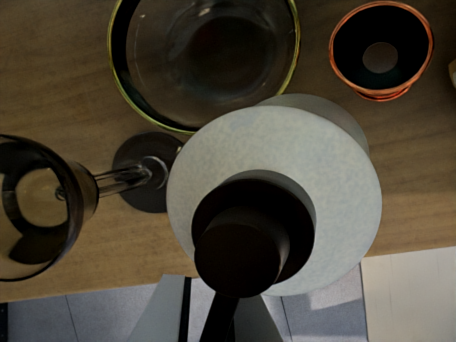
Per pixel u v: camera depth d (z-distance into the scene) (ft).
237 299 0.363
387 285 1.435
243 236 0.335
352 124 0.776
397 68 0.828
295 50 0.938
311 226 0.394
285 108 0.487
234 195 0.402
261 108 0.490
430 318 1.412
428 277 1.400
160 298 0.418
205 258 0.344
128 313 4.779
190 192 0.493
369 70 0.860
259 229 0.333
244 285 0.342
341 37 0.764
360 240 0.485
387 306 1.442
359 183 0.472
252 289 0.341
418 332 1.426
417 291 1.413
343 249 0.481
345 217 0.466
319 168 0.458
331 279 0.505
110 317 4.843
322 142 0.470
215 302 0.365
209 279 0.346
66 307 4.978
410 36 0.770
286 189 0.394
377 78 0.821
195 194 0.487
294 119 0.479
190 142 0.510
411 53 0.784
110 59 1.050
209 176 0.476
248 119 0.486
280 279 0.408
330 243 0.469
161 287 0.437
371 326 1.463
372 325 1.461
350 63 0.809
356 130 0.774
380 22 0.779
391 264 1.425
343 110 0.805
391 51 0.847
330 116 0.721
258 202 0.399
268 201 0.397
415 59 0.761
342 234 0.471
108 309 4.839
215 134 0.493
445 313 1.398
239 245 0.337
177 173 0.512
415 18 0.719
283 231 0.362
